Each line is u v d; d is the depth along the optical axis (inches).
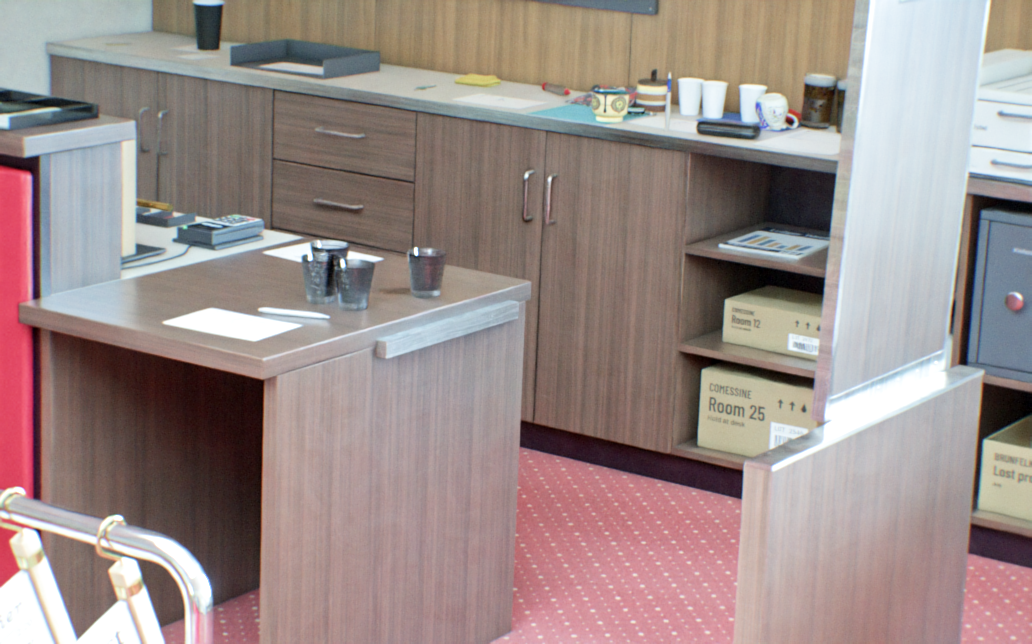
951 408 173.46
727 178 244.58
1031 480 226.09
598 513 236.90
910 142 164.12
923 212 168.18
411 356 186.73
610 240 243.56
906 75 161.45
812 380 241.31
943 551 176.57
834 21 244.48
